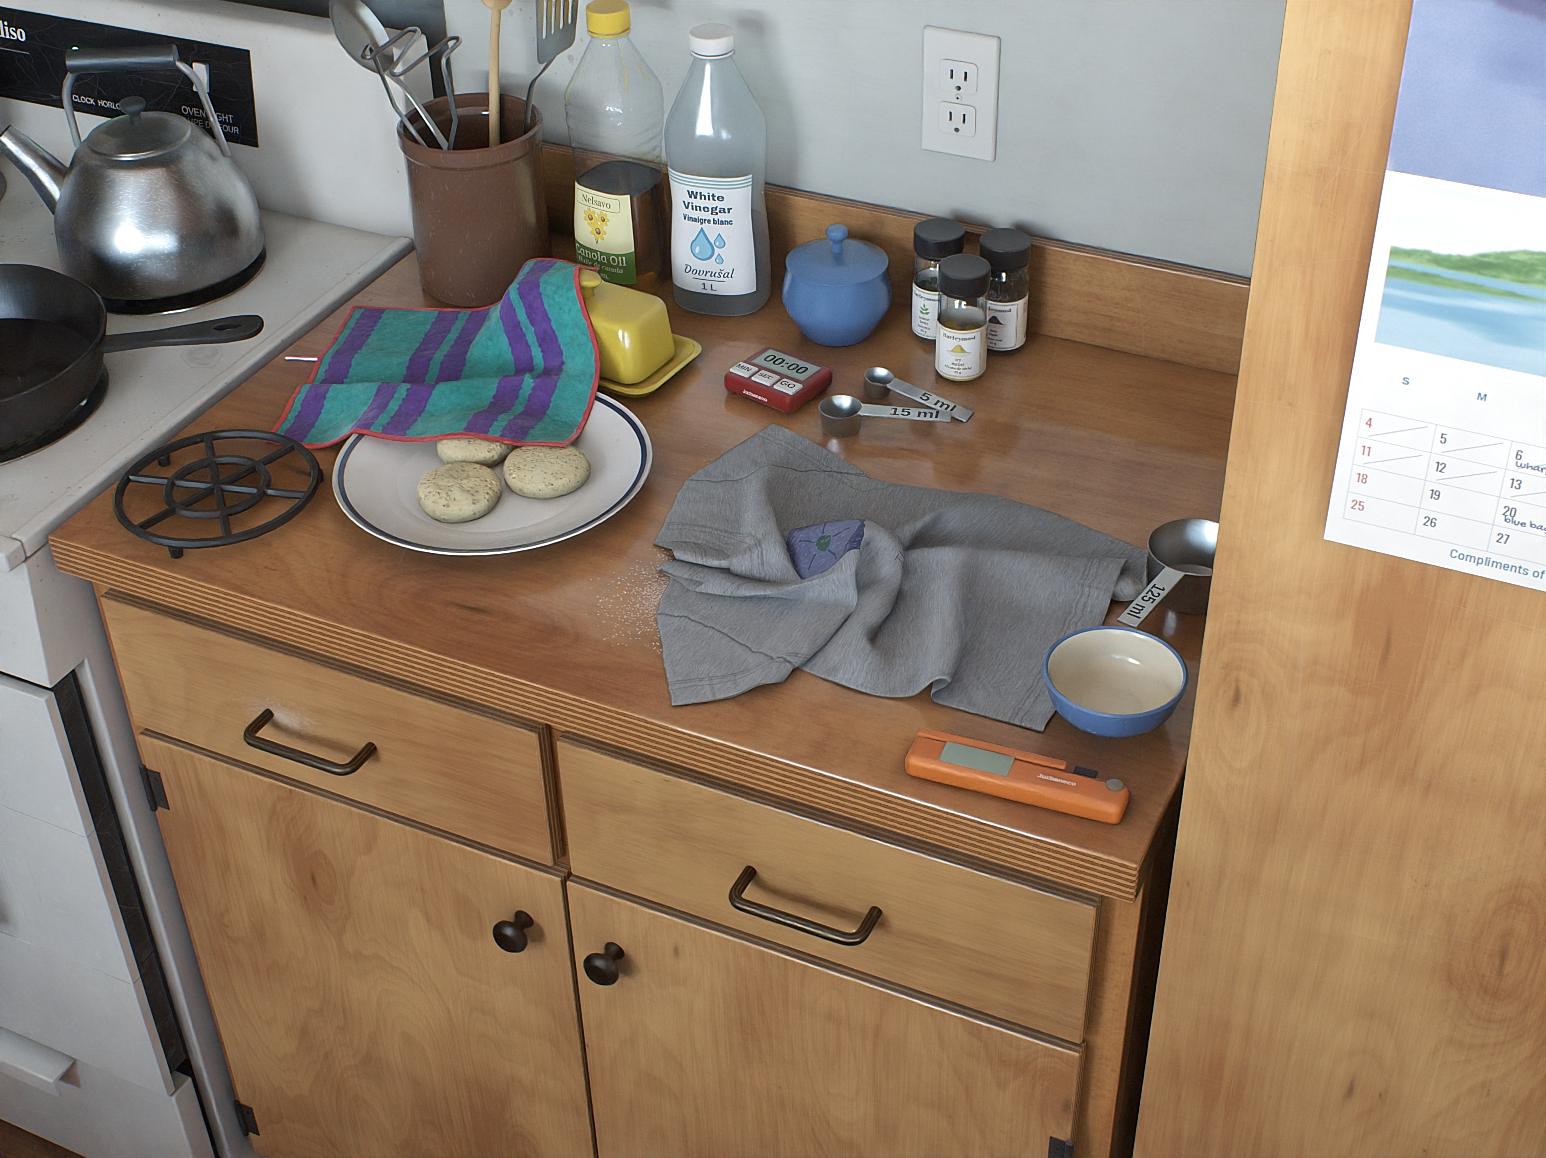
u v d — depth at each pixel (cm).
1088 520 162.1
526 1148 185.9
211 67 202.5
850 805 139.8
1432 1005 126.5
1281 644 116.2
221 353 185.2
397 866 169.6
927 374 180.4
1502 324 98.5
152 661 168.7
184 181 188.0
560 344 178.7
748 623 152.0
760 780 142.4
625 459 167.6
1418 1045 128.9
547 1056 175.8
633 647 150.4
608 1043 170.6
